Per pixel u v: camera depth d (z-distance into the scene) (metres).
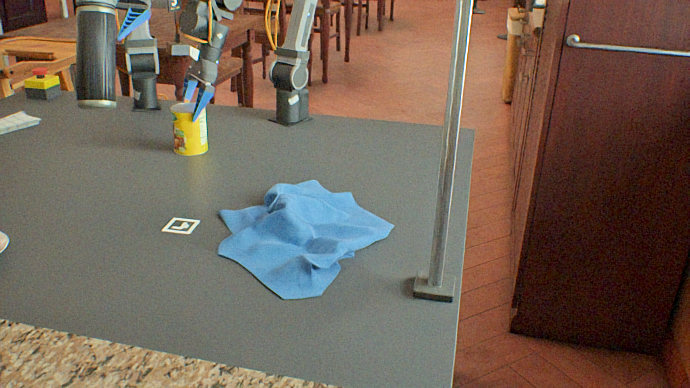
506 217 2.908
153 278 0.962
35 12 6.486
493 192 3.159
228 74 3.508
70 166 1.348
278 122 1.640
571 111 1.776
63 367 0.553
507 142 3.836
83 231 1.089
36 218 1.127
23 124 1.562
